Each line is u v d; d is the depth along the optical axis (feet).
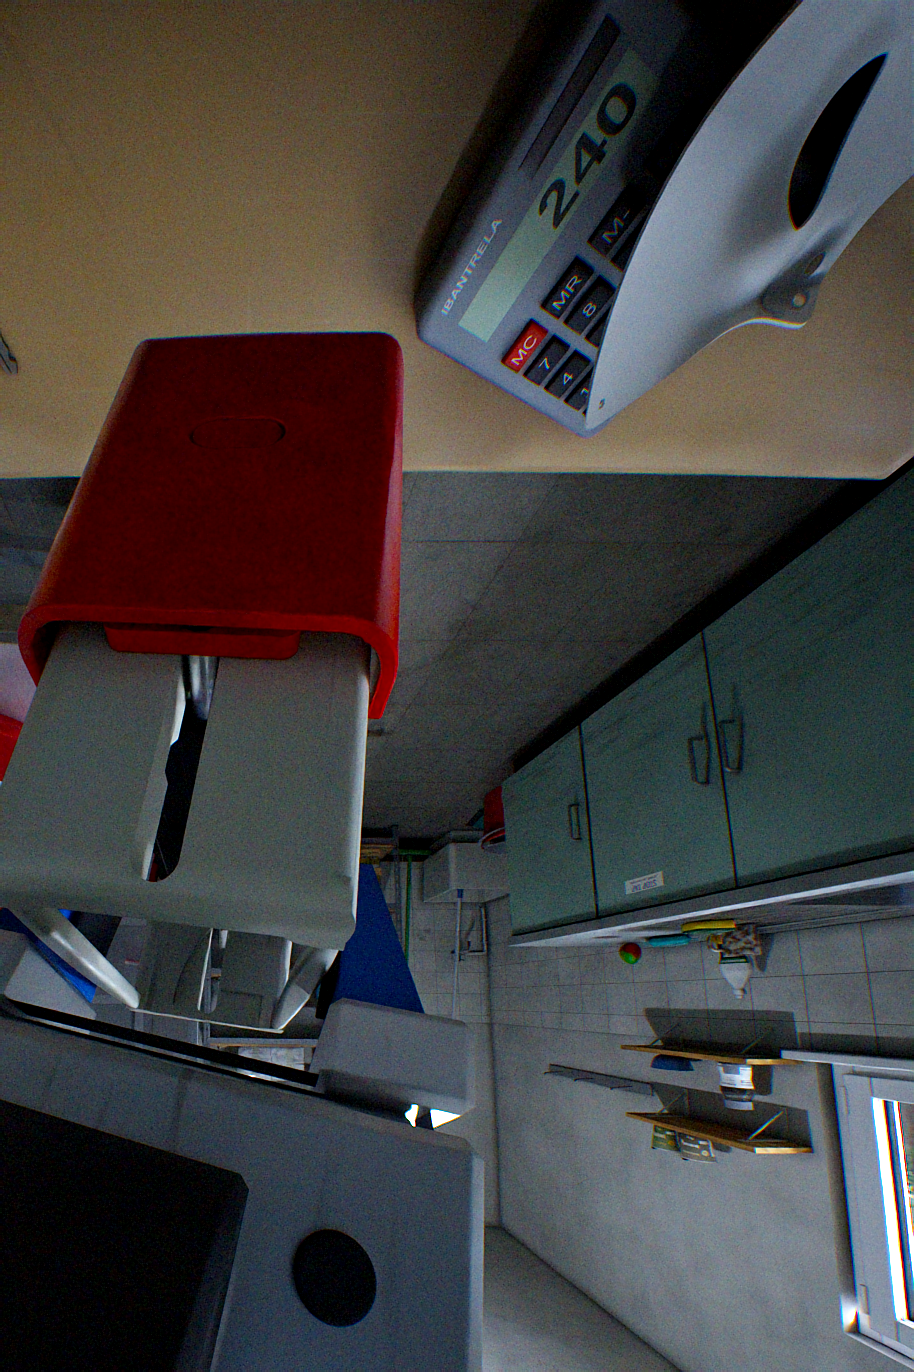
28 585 3.897
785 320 0.674
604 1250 6.893
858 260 0.656
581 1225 7.356
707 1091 5.480
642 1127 6.335
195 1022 3.663
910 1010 3.781
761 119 0.513
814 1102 4.443
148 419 0.188
